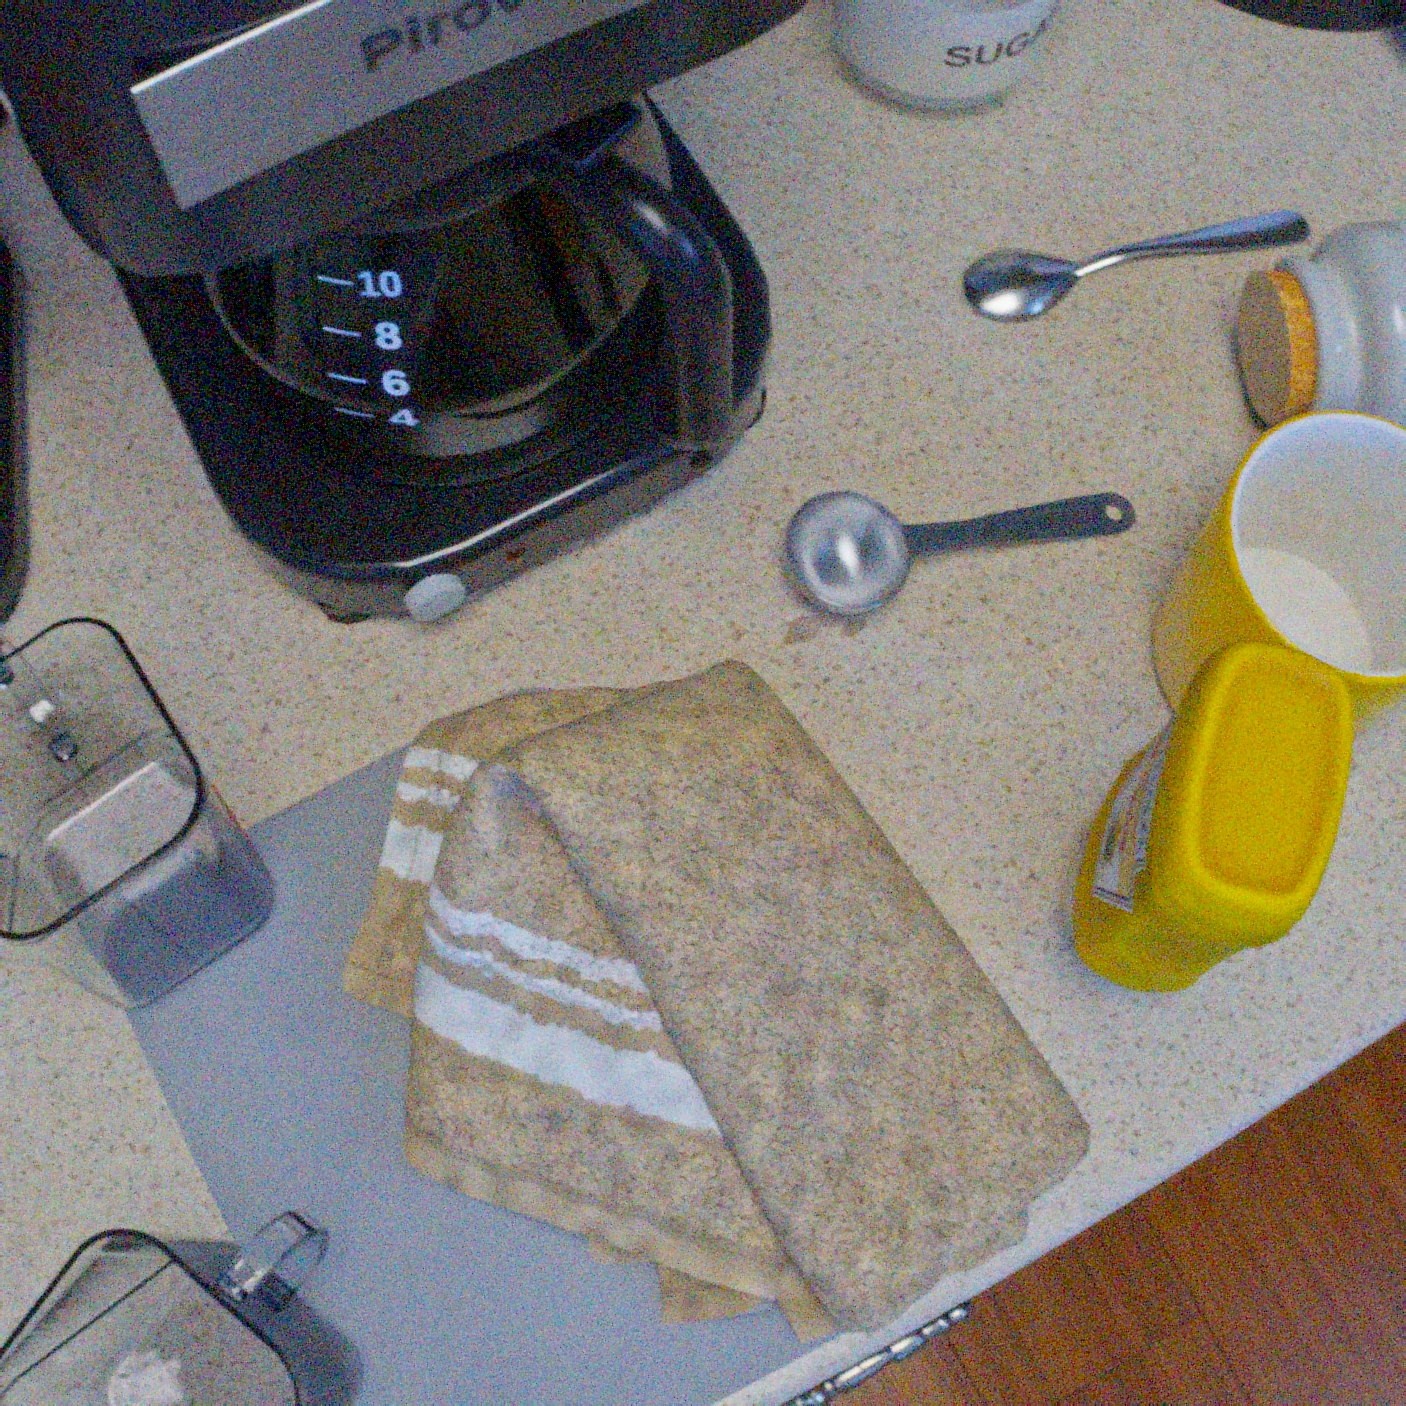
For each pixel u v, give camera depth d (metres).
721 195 0.605
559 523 0.530
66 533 0.564
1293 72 0.630
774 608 0.558
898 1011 0.484
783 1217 0.458
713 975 0.456
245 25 0.278
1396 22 0.636
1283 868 0.386
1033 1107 0.485
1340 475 0.506
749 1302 0.470
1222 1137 0.511
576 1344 0.486
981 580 0.562
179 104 0.284
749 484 0.571
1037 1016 0.520
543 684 0.550
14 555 0.541
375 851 0.529
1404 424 0.525
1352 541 0.533
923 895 0.506
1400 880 0.533
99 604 0.557
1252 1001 0.522
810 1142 0.457
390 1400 0.480
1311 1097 1.413
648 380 0.535
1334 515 0.528
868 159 0.611
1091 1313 1.359
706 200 0.556
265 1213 0.496
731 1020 0.455
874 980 0.484
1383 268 0.512
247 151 0.306
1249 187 0.611
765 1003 0.461
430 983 0.486
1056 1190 0.504
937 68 0.582
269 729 0.544
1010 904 0.530
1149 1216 1.383
